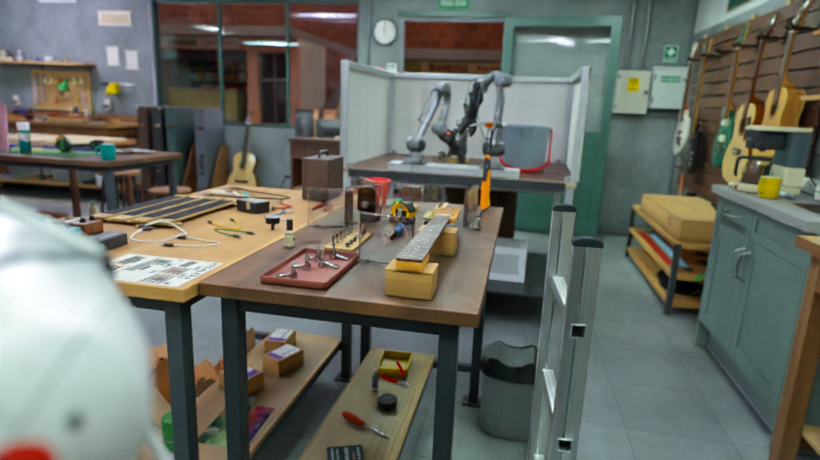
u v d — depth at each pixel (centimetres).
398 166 299.9
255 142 626.0
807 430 191.0
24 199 624.8
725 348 259.5
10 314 20.2
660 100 518.8
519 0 537.0
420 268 109.2
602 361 278.0
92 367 20.8
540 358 156.2
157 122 598.3
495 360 202.9
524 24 526.9
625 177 552.5
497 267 325.7
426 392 240.7
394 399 192.8
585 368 119.4
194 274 120.8
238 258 134.5
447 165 298.3
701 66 428.8
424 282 110.2
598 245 113.0
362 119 338.2
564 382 120.7
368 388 205.2
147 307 118.3
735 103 385.9
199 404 189.8
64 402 19.7
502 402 205.5
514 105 380.8
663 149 539.6
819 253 171.0
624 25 522.9
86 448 20.4
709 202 413.8
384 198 214.1
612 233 567.0
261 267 128.1
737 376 258.9
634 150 545.3
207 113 591.7
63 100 662.5
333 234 162.9
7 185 705.5
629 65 529.5
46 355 19.8
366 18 570.7
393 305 108.0
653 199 416.9
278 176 629.3
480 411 227.4
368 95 345.2
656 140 539.1
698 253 392.4
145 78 636.7
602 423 222.4
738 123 340.3
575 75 321.0
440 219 148.8
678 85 512.9
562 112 374.9
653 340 306.6
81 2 632.4
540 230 561.9
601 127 522.2
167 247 141.5
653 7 514.6
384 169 302.4
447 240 143.5
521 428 206.6
